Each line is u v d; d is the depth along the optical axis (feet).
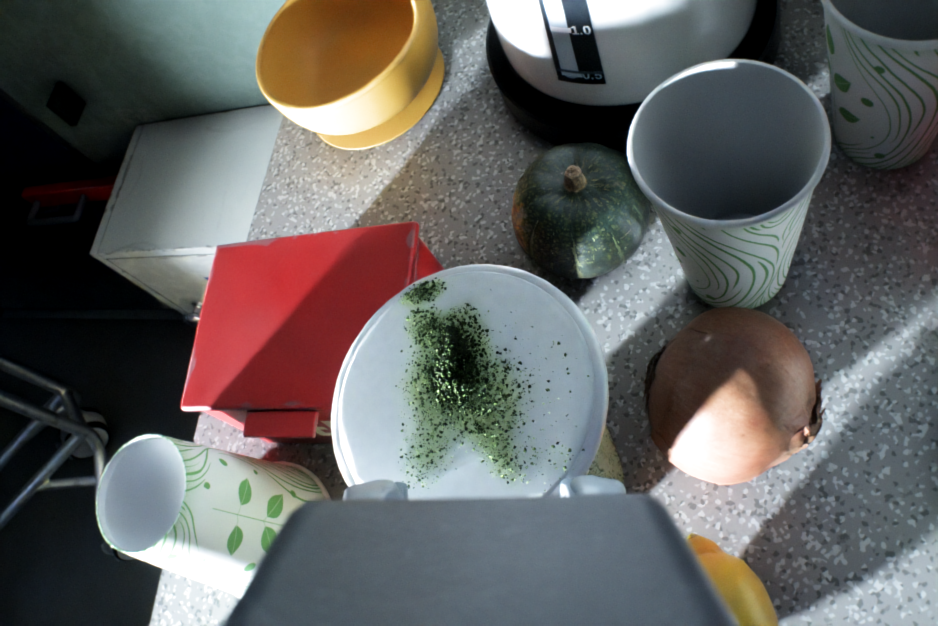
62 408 4.913
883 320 1.145
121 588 4.977
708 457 0.982
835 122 1.240
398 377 0.835
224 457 1.162
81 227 4.555
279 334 1.223
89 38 2.815
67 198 3.934
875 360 1.126
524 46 1.327
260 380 1.201
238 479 1.146
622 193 1.228
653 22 1.184
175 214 3.014
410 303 0.868
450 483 0.767
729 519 1.114
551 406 0.763
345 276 1.223
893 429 1.079
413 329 0.852
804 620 1.022
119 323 5.966
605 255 1.243
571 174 1.222
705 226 0.927
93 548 5.191
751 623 0.919
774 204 1.202
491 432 0.773
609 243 1.231
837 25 1.000
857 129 1.171
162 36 2.759
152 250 2.982
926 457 1.047
